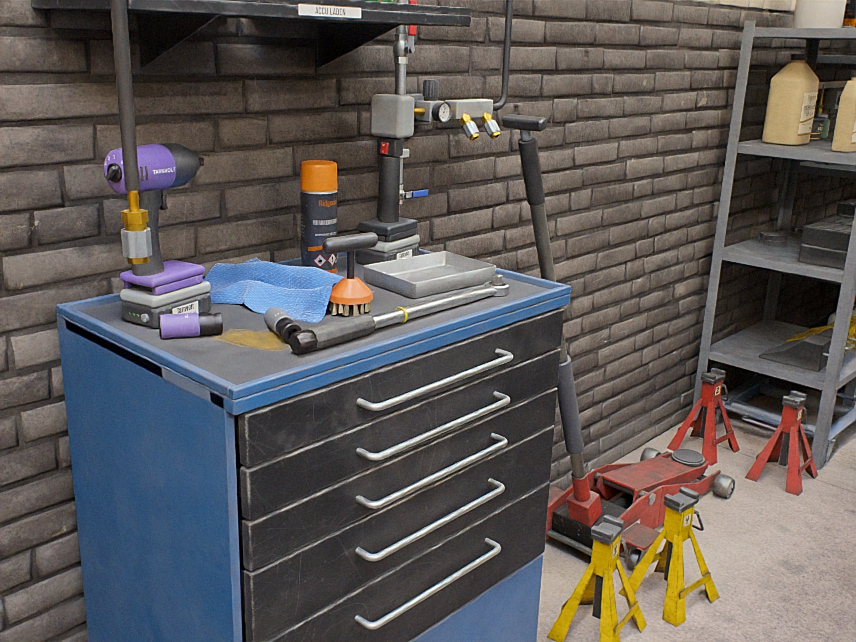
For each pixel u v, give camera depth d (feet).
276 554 3.757
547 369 5.005
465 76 6.375
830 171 10.751
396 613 4.286
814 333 10.323
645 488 8.005
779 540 8.138
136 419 3.999
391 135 5.223
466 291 4.699
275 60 5.135
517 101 6.887
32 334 4.460
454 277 4.906
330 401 3.782
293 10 4.086
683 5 8.381
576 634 6.752
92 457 4.418
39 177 4.298
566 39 7.146
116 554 4.453
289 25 5.155
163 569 4.117
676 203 9.219
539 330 4.852
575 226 7.884
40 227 4.363
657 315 9.468
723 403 10.413
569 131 7.478
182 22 4.199
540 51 6.931
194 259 5.057
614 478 8.113
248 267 4.885
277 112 5.256
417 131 6.141
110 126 4.508
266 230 5.374
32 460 4.609
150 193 4.033
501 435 4.816
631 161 8.336
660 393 9.973
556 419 8.425
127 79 2.689
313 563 3.941
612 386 9.126
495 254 7.142
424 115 5.836
